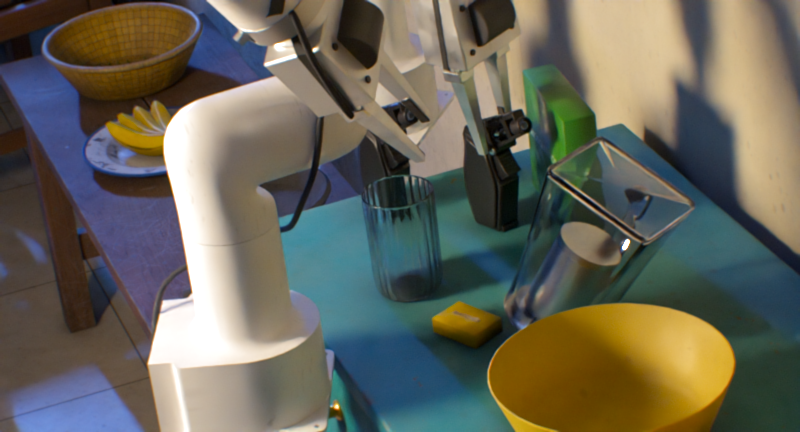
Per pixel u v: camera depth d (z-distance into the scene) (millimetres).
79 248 3789
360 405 1985
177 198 1863
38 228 4200
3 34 4075
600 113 2490
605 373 1919
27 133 3688
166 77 3543
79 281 3814
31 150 3697
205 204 1842
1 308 3952
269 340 1907
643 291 2063
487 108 2851
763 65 2074
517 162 2314
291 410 1920
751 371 1928
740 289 2047
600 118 2494
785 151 2078
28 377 3740
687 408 1874
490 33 2058
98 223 3204
